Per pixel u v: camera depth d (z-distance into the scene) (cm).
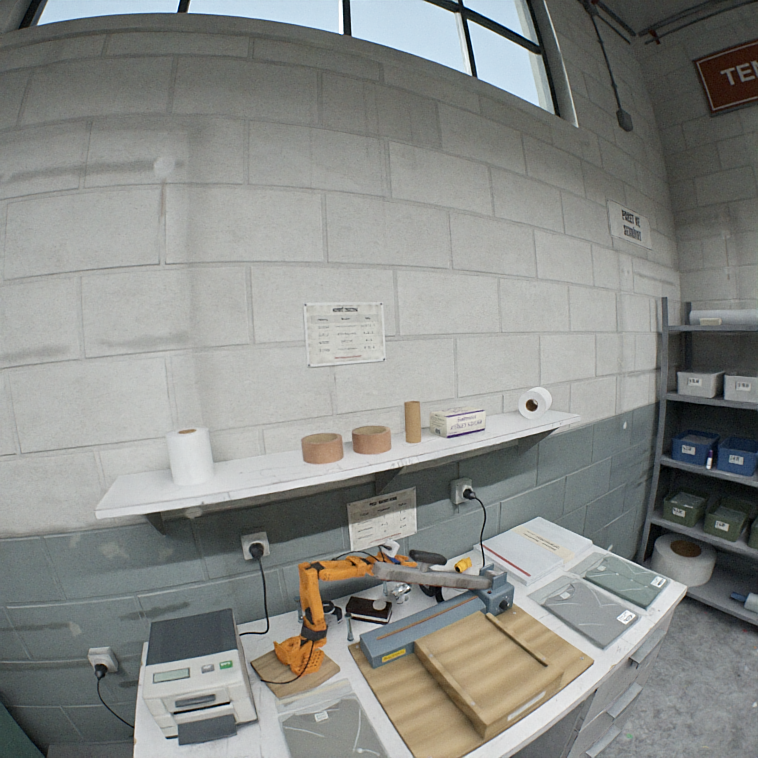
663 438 186.1
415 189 97.6
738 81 109.1
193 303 76.1
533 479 130.7
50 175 57.3
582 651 66.7
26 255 57.7
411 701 59.4
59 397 64.5
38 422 62.5
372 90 88.5
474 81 101.2
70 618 66.0
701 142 147.3
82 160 60.3
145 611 75.1
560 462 137.6
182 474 65.6
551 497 137.4
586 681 58.0
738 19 87.2
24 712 55.8
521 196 116.1
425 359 104.0
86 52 53.8
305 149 82.9
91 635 68.4
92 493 68.9
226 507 83.5
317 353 89.5
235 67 71.7
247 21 68.6
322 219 87.3
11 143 50.7
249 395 83.7
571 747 65.0
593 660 61.9
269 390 85.7
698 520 160.1
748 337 148.7
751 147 120.4
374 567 71.2
